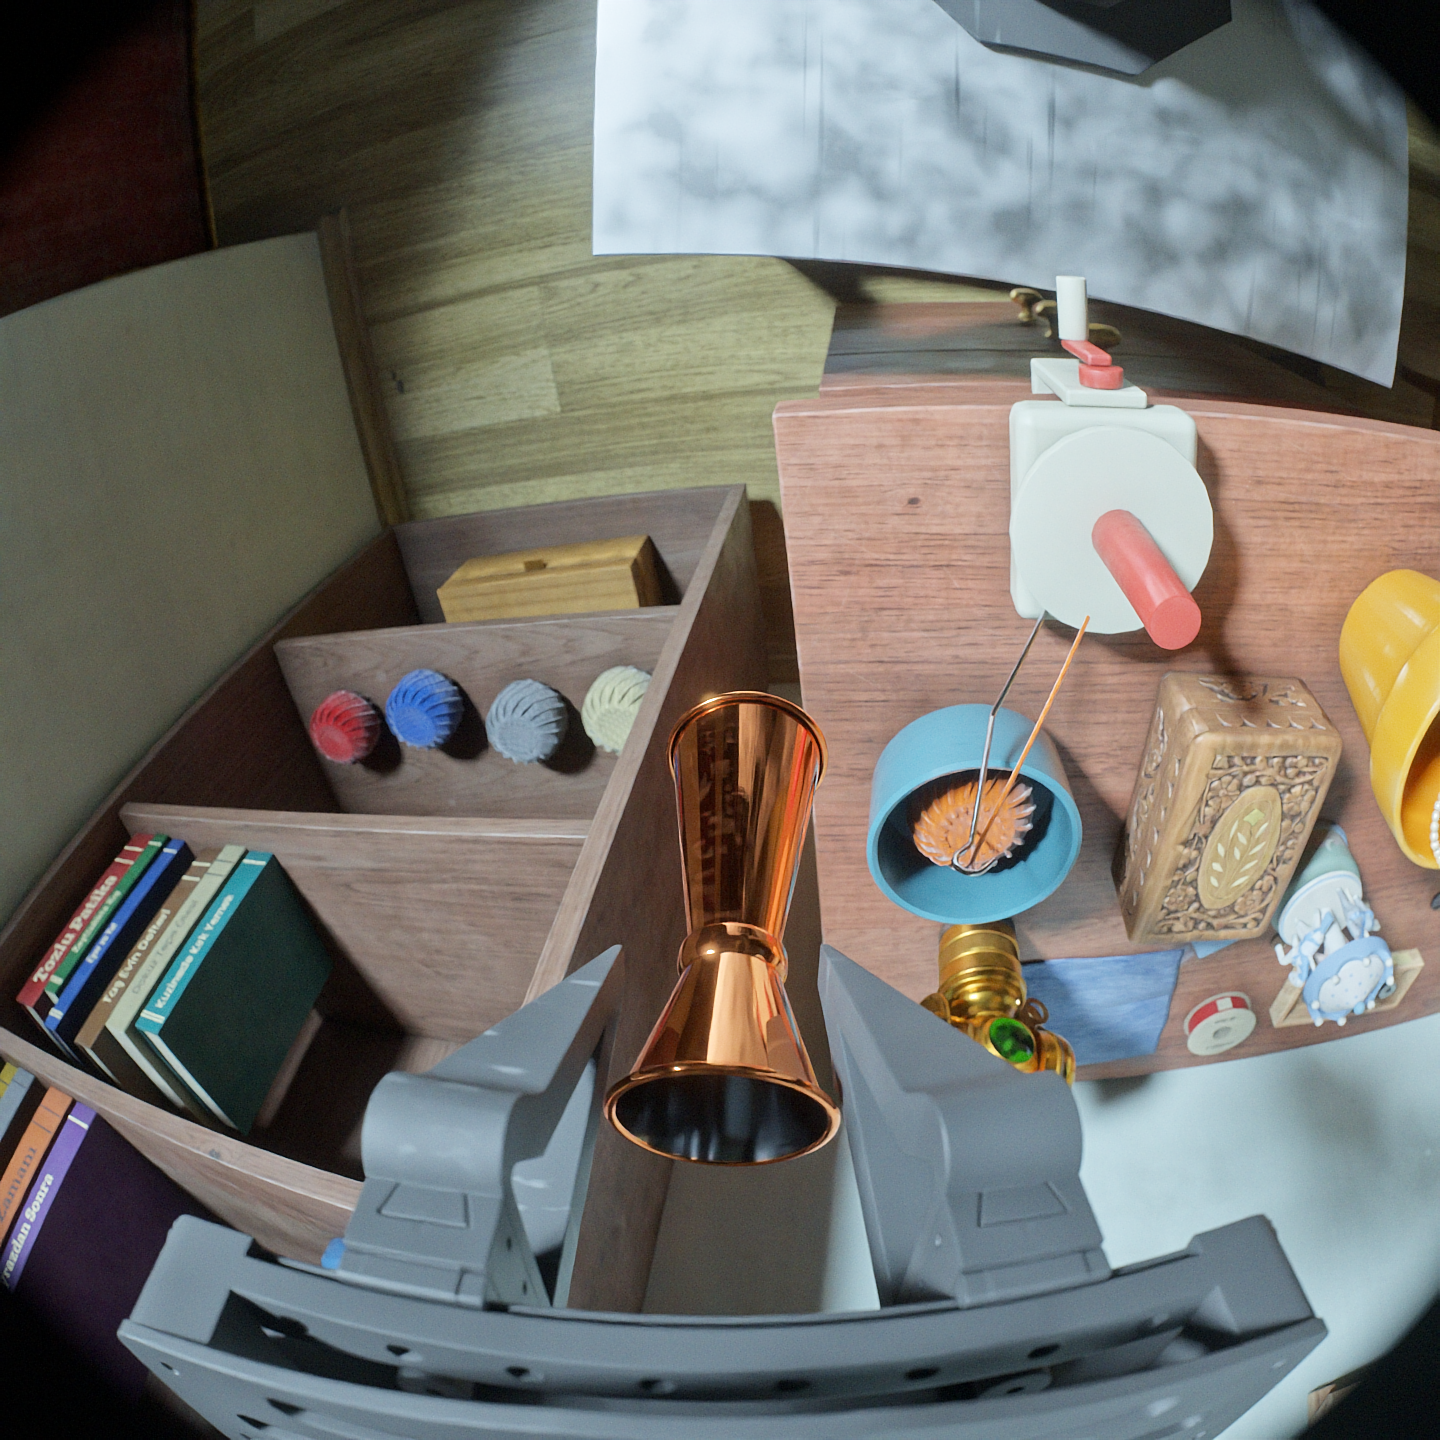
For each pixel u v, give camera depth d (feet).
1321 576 1.217
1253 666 1.339
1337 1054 1.903
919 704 1.492
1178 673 1.356
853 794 1.620
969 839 1.124
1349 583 1.210
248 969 1.895
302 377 3.229
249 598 2.993
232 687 2.759
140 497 2.335
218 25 2.537
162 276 2.237
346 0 2.543
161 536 2.464
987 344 2.052
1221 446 1.141
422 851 1.939
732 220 1.253
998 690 1.453
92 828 2.017
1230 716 1.236
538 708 2.769
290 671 3.053
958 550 1.325
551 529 3.812
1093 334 1.662
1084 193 1.121
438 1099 0.316
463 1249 0.268
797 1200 1.970
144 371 2.258
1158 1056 1.987
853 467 1.276
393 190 3.177
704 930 0.581
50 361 1.790
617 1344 0.236
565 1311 0.257
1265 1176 1.666
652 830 2.042
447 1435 0.174
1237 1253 0.240
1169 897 1.391
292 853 2.042
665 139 1.180
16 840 1.772
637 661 2.809
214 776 2.641
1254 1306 0.210
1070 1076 1.422
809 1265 1.795
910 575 1.362
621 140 1.187
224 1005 1.775
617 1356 0.230
